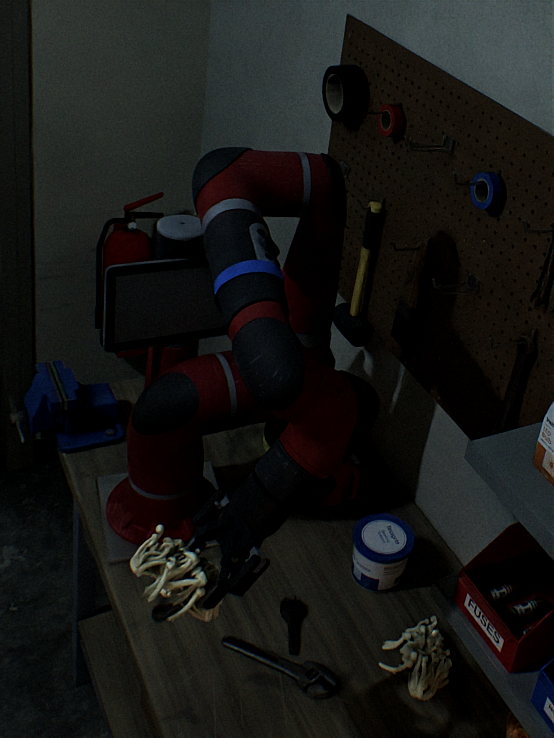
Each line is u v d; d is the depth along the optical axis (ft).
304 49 6.938
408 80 5.589
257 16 7.627
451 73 5.331
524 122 4.689
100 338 9.145
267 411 5.084
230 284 3.767
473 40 5.120
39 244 8.676
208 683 4.653
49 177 8.427
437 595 4.451
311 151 7.005
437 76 5.319
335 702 4.689
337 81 6.173
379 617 5.229
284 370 3.467
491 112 4.916
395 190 5.846
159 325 4.895
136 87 8.476
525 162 4.713
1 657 7.690
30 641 7.875
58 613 8.177
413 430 6.100
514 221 4.837
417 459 6.092
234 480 6.019
